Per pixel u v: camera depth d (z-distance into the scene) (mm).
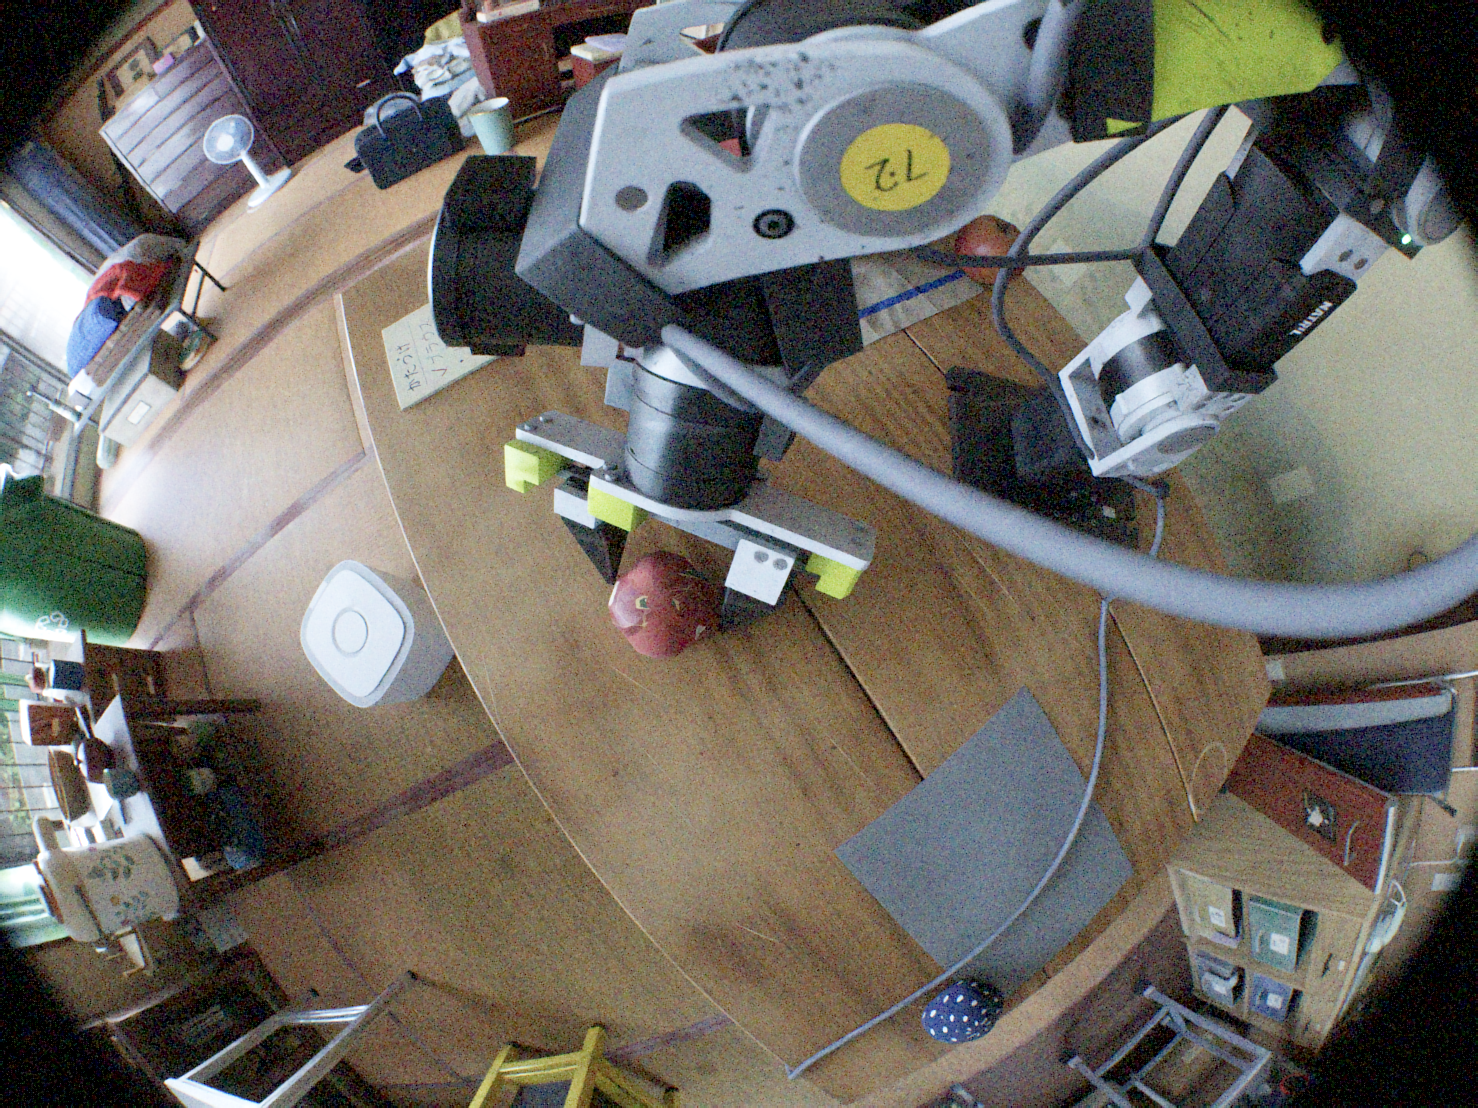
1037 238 893
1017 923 220
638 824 238
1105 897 221
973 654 269
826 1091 178
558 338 127
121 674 633
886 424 306
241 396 1072
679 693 258
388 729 867
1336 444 397
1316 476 474
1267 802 538
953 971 206
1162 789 244
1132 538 285
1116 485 240
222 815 575
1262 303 80
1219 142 307
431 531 276
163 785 537
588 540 232
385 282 332
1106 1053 577
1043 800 244
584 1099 434
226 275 1252
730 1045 694
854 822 242
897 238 80
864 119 52
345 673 696
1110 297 816
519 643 261
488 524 278
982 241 298
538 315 115
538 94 1337
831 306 124
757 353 137
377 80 1383
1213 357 116
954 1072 636
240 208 1437
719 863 234
